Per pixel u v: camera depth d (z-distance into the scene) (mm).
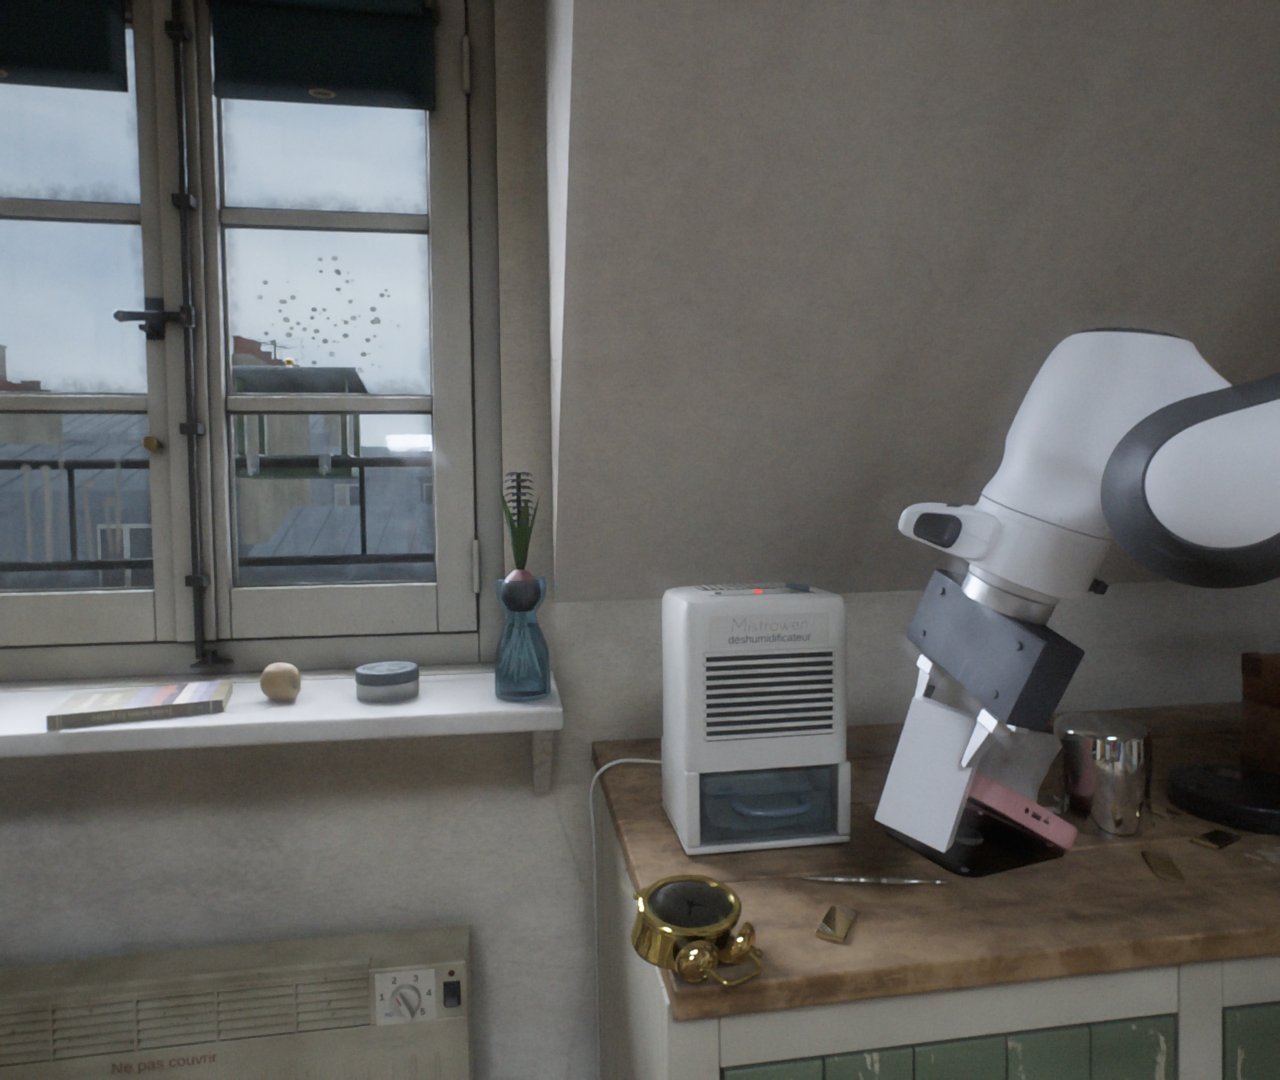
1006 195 762
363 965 981
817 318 836
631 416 900
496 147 1143
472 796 1110
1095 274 837
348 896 1090
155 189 1068
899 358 886
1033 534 496
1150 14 663
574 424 899
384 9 1079
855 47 654
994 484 526
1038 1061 606
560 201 804
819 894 671
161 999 943
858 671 1189
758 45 644
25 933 1030
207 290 1082
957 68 675
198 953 1012
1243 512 359
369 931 1096
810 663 750
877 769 986
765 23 633
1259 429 359
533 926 1130
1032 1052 605
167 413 1081
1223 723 1159
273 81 1075
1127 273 841
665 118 676
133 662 1095
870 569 1148
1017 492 505
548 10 967
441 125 1120
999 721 522
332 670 1129
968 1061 597
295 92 1072
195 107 1062
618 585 1107
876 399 924
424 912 1106
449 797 1105
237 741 851
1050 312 865
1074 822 790
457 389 1137
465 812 1109
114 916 1045
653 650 1141
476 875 1115
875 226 769
